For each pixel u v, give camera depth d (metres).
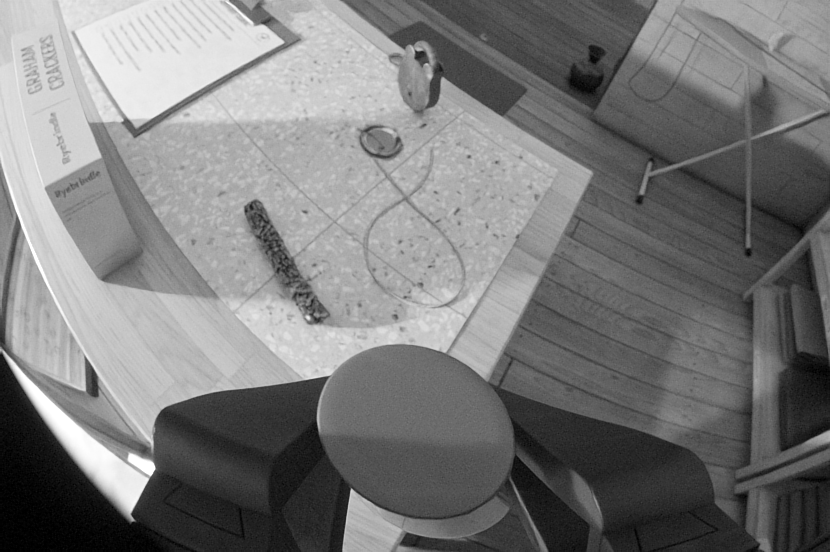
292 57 0.508
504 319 0.371
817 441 0.734
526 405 0.072
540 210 0.540
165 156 0.262
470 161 0.551
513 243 0.468
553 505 0.051
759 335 1.360
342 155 0.435
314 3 0.635
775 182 2.320
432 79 0.546
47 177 0.081
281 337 0.219
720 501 0.741
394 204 0.420
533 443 0.053
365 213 0.390
